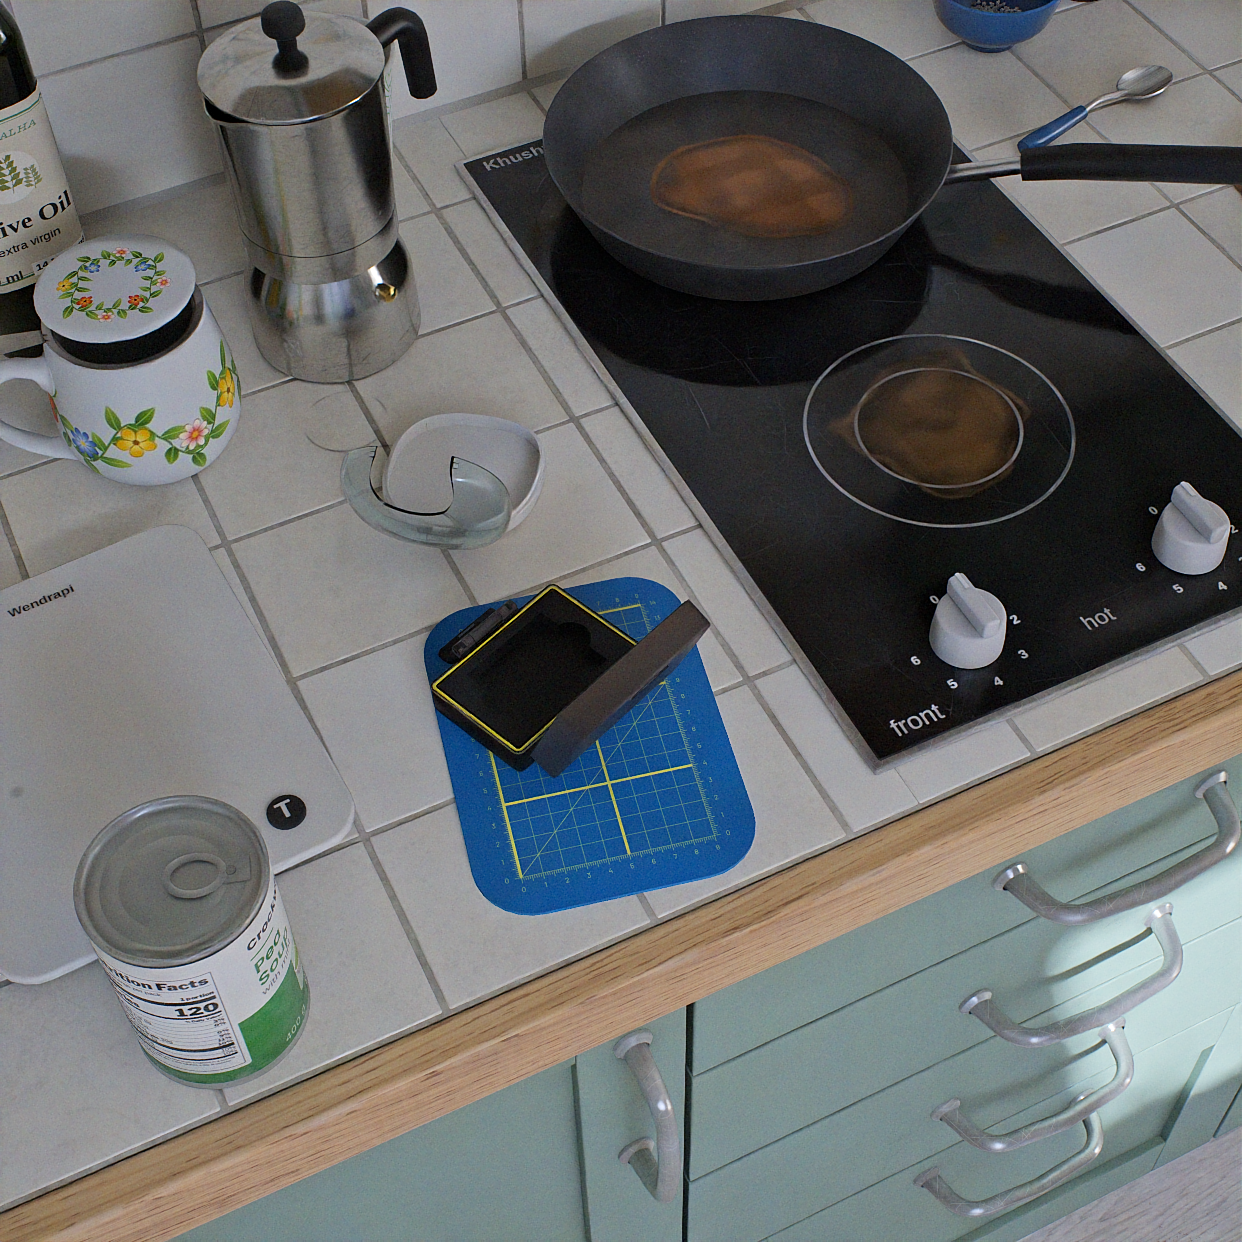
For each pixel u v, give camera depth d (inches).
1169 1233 64.95
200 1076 30.61
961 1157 50.93
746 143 45.61
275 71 36.23
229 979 28.59
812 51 46.29
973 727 35.00
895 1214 53.06
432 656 36.42
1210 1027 52.68
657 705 35.58
